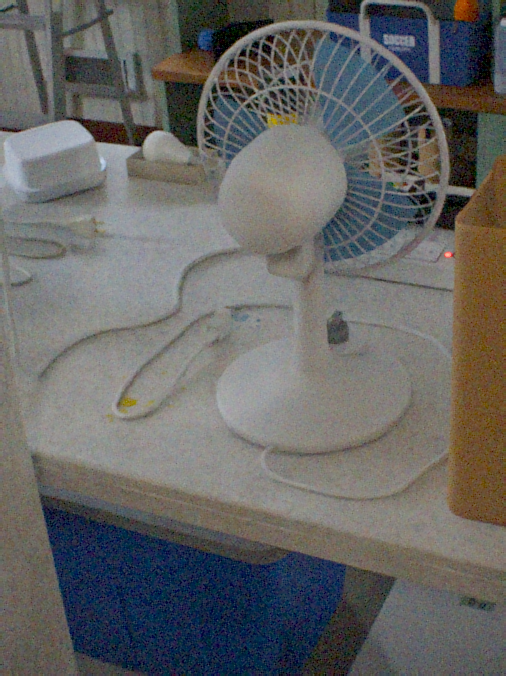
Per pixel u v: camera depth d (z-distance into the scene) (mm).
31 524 1181
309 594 1802
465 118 3290
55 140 1760
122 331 1398
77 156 1731
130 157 1791
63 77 3316
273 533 1111
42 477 1221
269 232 1033
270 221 1026
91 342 1381
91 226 1613
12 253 1592
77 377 1318
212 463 1165
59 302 1470
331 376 1217
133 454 1187
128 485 1167
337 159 1069
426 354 1310
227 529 1136
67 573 1813
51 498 1681
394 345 1331
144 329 1399
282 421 1182
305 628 1830
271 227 1029
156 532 1617
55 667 1272
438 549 1036
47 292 1495
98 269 1539
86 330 1392
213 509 1132
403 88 2861
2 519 1131
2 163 1881
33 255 1577
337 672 1873
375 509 1088
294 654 1807
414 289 1438
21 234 1648
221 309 1369
